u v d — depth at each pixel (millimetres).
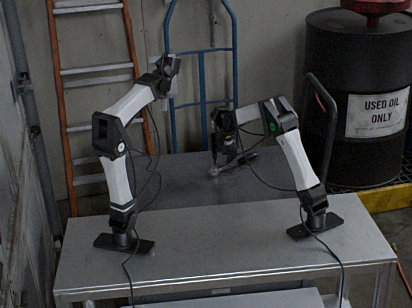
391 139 2812
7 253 1564
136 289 1650
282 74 3203
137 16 2849
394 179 2981
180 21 2915
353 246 1744
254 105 1864
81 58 2877
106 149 1594
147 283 1640
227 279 1666
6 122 1935
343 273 1653
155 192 2135
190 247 1775
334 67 2671
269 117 1784
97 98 2997
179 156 2391
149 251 1752
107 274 1674
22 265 1728
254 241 1789
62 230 2963
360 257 1695
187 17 2915
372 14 2555
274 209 1949
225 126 2011
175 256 1737
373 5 2497
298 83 3256
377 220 2923
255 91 3211
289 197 2063
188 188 2151
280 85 3233
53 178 3150
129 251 1756
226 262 1701
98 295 1646
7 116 1980
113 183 1665
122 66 2709
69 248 1797
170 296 2241
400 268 2556
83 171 3176
